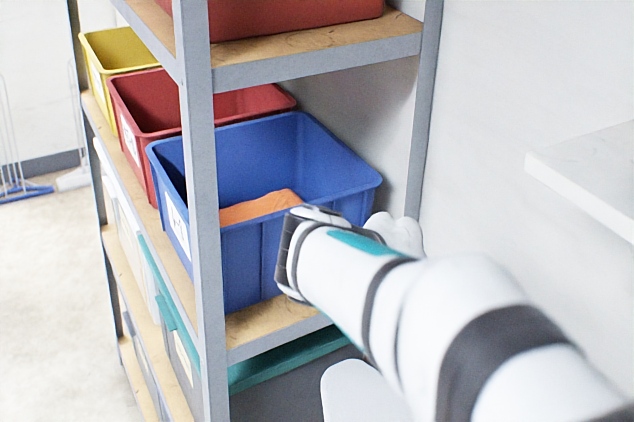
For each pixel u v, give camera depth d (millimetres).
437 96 1062
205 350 1028
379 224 680
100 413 2218
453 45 1001
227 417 1118
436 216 1130
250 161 1392
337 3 992
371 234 613
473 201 1031
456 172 1056
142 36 1009
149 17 1009
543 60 845
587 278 849
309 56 910
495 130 953
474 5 942
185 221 1048
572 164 626
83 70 1920
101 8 3365
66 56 3368
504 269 308
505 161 947
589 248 836
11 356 2416
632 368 807
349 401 1063
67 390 2295
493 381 249
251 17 924
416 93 1046
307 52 905
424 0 1044
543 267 919
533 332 259
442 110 1057
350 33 981
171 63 881
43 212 3245
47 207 3284
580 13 776
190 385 1434
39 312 2628
